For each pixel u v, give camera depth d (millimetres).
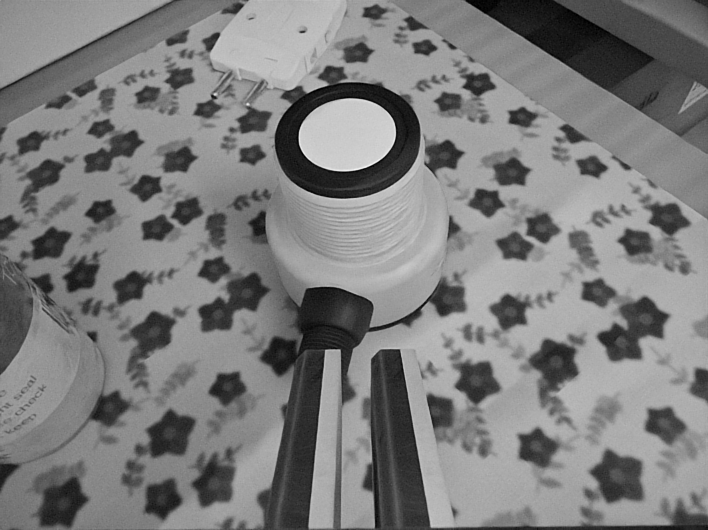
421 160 186
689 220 247
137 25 345
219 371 228
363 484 203
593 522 191
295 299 230
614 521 191
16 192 283
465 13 328
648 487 195
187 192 275
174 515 202
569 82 295
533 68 302
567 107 287
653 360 217
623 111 283
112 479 210
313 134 187
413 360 117
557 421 209
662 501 193
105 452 215
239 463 209
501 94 293
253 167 280
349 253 201
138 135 297
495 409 212
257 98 298
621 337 223
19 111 314
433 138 281
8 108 316
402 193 183
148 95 311
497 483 199
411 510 77
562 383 215
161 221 268
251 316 239
